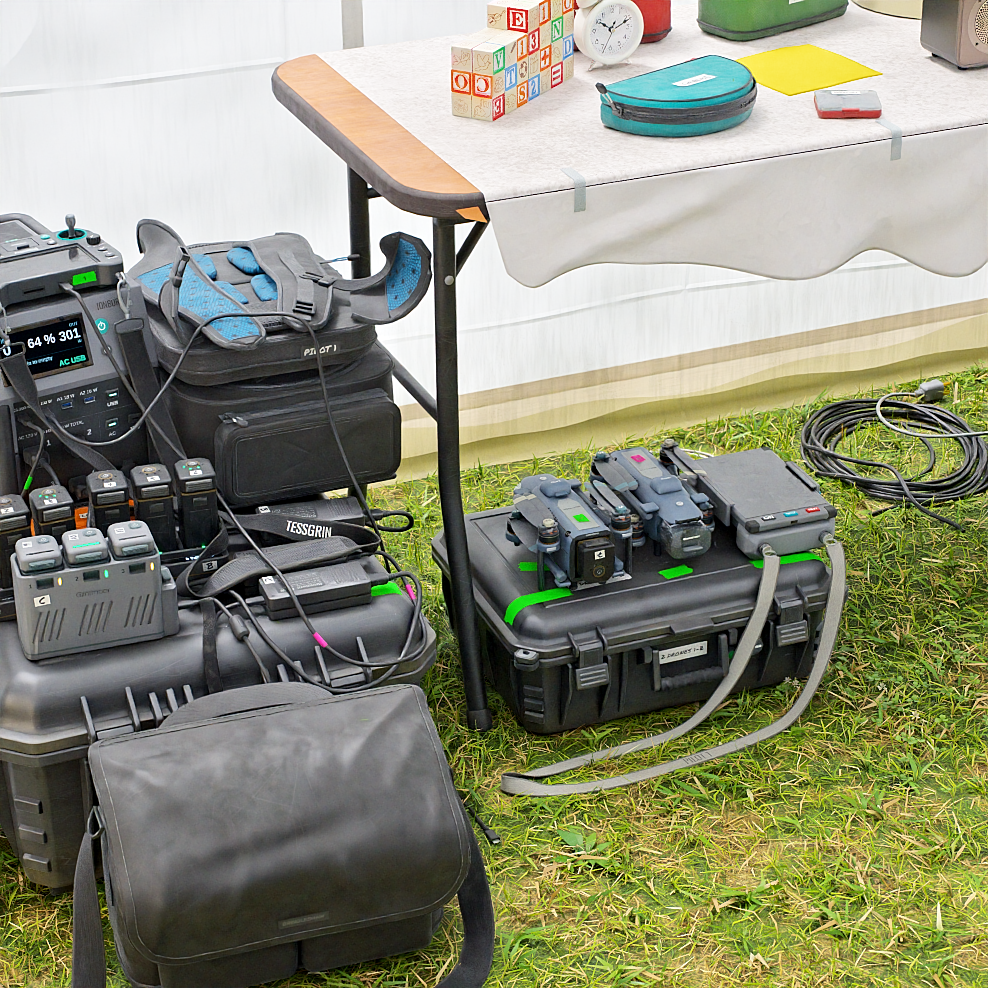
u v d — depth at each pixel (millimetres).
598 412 4027
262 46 3545
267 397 3101
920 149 3134
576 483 3328
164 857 2651
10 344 2990
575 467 3928
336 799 2712
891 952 2822
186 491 2962
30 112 3453
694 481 3413
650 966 2827
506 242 2959
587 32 3296
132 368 3071
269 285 3217
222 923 2674
